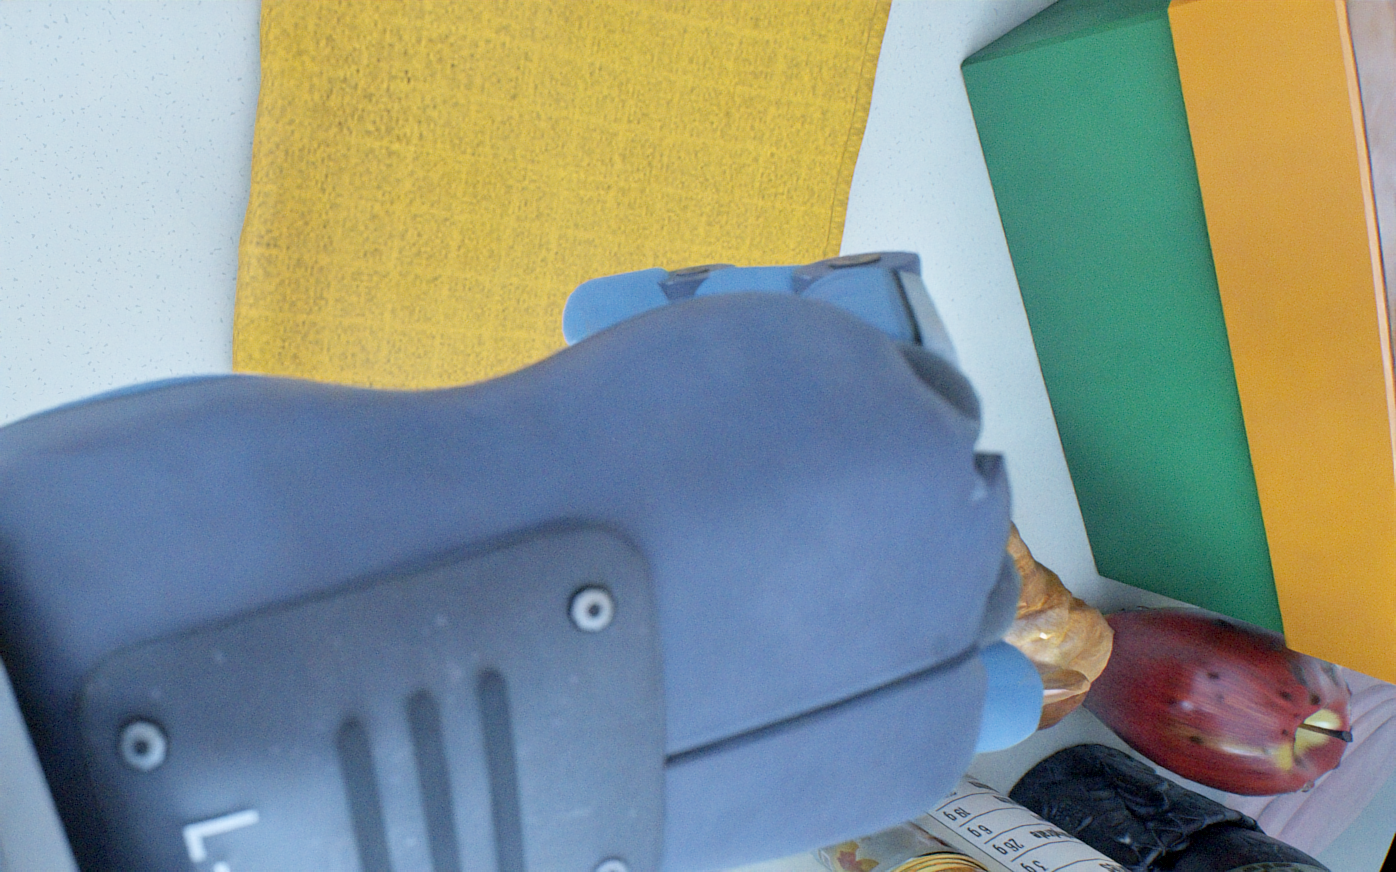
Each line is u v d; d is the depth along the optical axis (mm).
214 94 232
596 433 54
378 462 54
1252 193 230
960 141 289
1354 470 245
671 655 53
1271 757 296
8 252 229
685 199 256
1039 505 335
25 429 61
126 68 225
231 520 51
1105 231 271
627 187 252
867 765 60
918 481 53
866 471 52
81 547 51
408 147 232
